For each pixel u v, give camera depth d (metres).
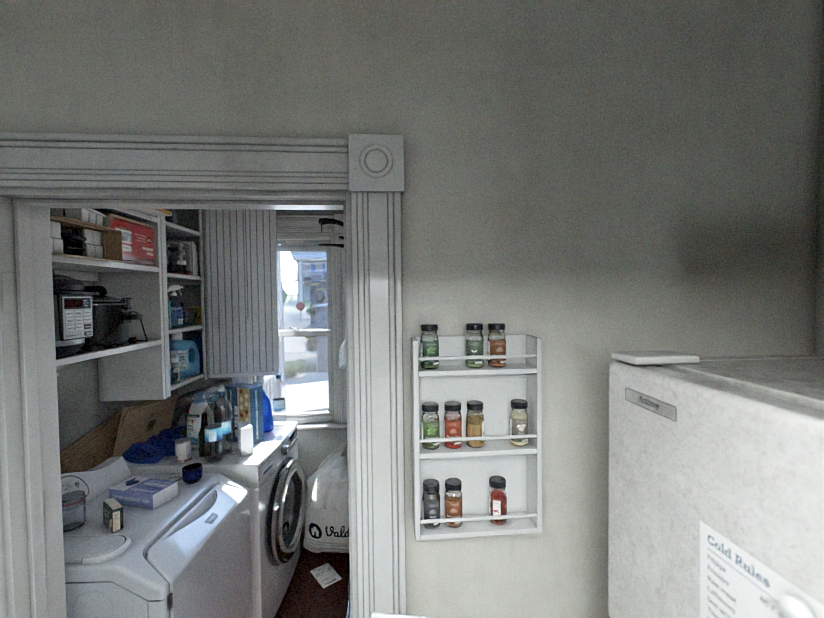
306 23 0.915
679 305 1.011
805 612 0.372
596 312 0.993
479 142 0.956
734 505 0.458
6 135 0.852
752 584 0.436
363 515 0.942
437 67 0.942
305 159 0.910
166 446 2.214
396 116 0.938
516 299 0.976
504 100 0.958
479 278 0.967
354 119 0.931
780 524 0.404
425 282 0.956
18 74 0.869
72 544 1.359
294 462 2.380
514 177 0.966
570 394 0.995
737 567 0.455
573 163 0.977
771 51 1.009
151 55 0.890
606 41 0.974
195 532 1.552
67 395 1.891
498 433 0.977
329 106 0.925
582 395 0.997
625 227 0.993
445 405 0.922
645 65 0.984
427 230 0.953
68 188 0.884
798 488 0.386
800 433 0.383
